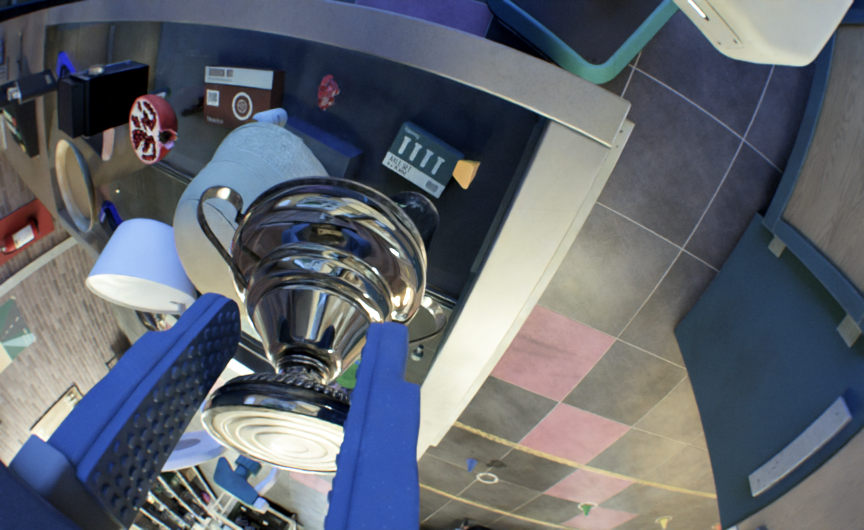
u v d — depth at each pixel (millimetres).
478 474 2277
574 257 1344
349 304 121
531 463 2057
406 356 89
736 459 674
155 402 58
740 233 1068
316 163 373
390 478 52
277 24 313
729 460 700
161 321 539
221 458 396
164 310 527
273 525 4153
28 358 1874
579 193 319
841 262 505
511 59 279
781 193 817
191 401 74
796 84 721
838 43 437
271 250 125
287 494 3965
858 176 446
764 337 787
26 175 745
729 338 964
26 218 1658
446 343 452
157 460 55
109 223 543
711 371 990
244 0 305
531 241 356
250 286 121
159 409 59
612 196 1190
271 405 77
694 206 1098
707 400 942
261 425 85
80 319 2601
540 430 1871
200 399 78
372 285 126
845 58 423
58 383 2322
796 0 117
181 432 68
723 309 1058
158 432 57
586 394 1653
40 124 562
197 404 76
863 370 354
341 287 120
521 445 1982
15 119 492
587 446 1846
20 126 509
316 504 3777
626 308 1375
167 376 63
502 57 281
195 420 3710
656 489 1925
